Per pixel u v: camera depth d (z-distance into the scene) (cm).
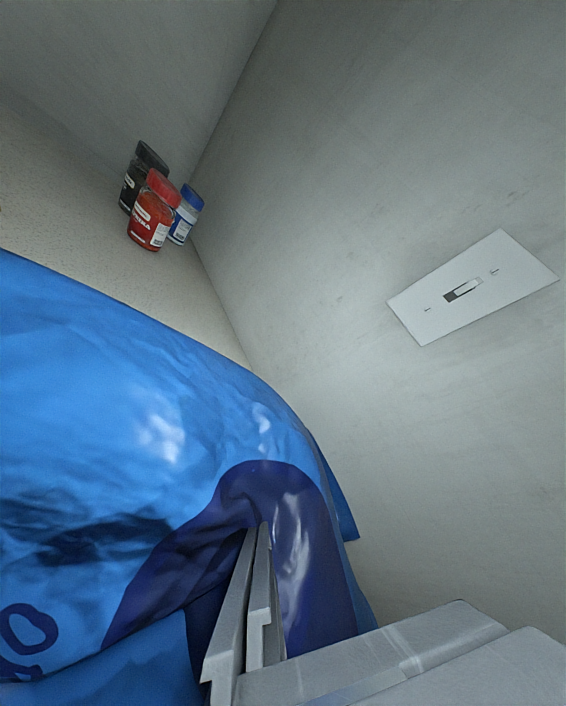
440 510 16.3
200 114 30.1
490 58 13.5
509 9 12.9
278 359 26.0
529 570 13.4
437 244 15.9
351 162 19.6
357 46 18.8
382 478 19.0
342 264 20.6
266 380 27.4
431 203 16.0
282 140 24.4
